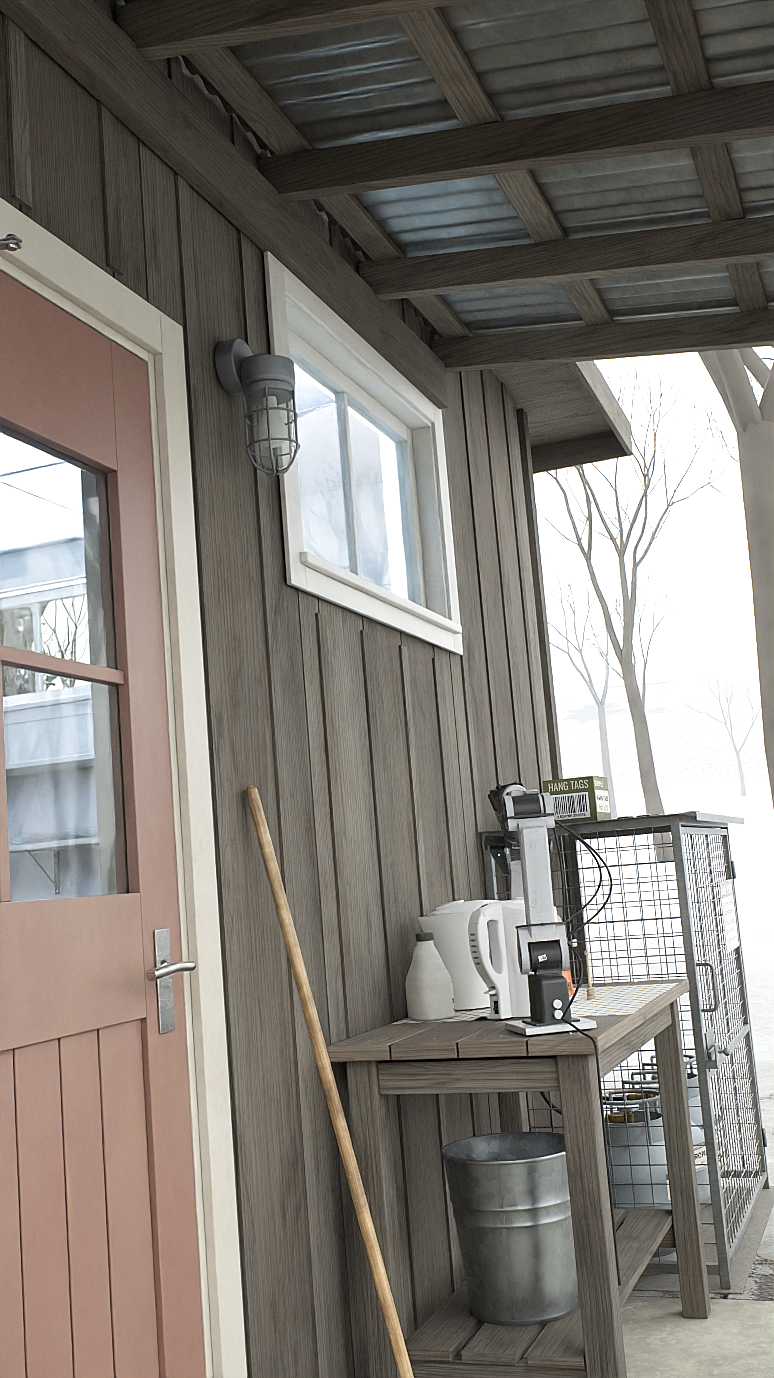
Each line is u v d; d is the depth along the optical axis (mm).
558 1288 2564
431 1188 3067
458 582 3849
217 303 2589
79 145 2175
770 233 2998
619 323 3687
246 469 2618
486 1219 2567
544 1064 2443
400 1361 2205
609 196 3020
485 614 4075
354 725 2980
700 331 3602
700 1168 3877
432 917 3049
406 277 3316
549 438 5216
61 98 2140
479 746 3865
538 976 2509
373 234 3209
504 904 2799
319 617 2851
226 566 2483
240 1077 2275
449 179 2720
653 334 3649
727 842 4480
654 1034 3062
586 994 3158
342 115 2705
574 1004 2952
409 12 2310
